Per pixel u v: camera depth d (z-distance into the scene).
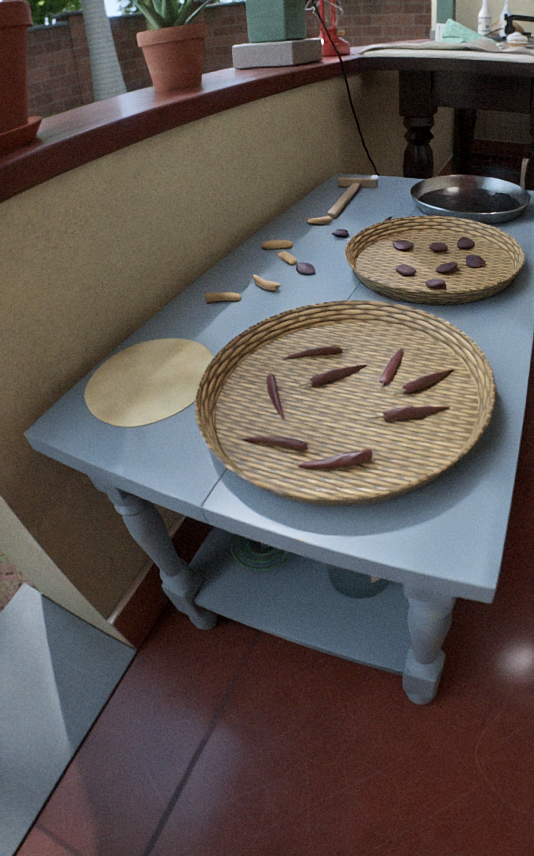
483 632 0.765
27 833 0.413
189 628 0.758
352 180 1.079
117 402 0.498
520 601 0.812
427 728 0.629
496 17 2.827
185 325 0.629
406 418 0.475
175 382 0.529
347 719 0.642
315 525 0.383
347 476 0.420
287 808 0.519
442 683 0.692
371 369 0.544
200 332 0.615
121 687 0.649
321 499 0.373
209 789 0.530
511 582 0.845
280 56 1.057
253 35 1.072
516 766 0.569
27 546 0.565
